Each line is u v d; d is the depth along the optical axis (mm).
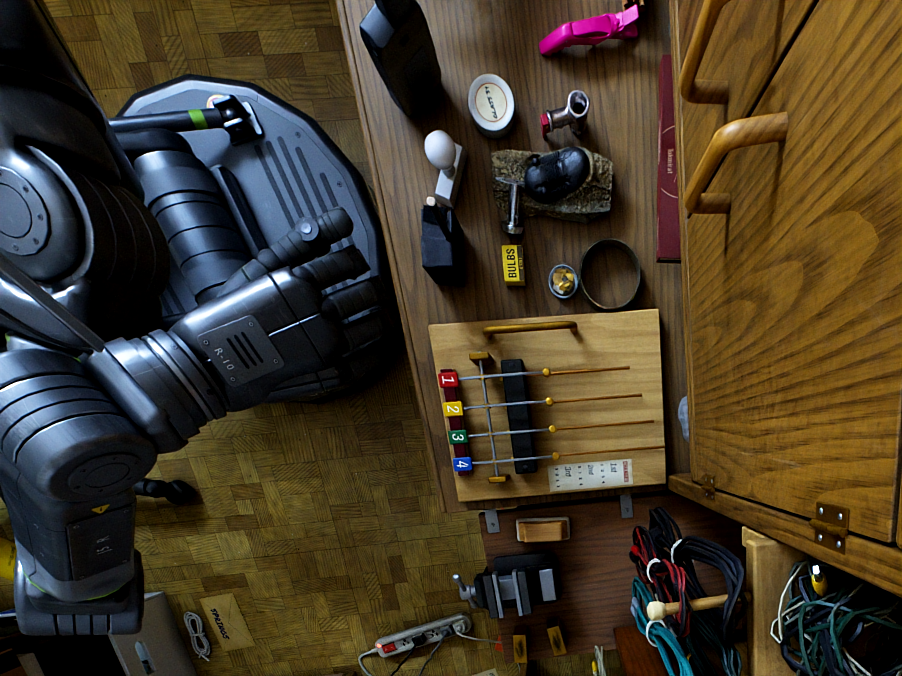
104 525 403
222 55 1094
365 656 1549
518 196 637
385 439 1362
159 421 349
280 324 367
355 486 1393
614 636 869
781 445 368
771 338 362
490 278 688
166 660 1415
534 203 649
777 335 352
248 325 361
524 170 640
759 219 358
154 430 351
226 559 1424
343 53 1110
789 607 415
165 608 1434
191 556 1413
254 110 937
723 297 448
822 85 265
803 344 318
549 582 793
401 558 1465
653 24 620
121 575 482
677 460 786
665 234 635
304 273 365
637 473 767
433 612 1524
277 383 390
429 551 1466
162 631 1414
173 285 1010
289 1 1077
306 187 980
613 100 639
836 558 309
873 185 236
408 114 610
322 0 1080
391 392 1327
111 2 1054
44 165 400
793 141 300
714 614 453
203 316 354
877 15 220
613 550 842
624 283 704
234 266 926
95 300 441
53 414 314
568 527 811
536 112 637
